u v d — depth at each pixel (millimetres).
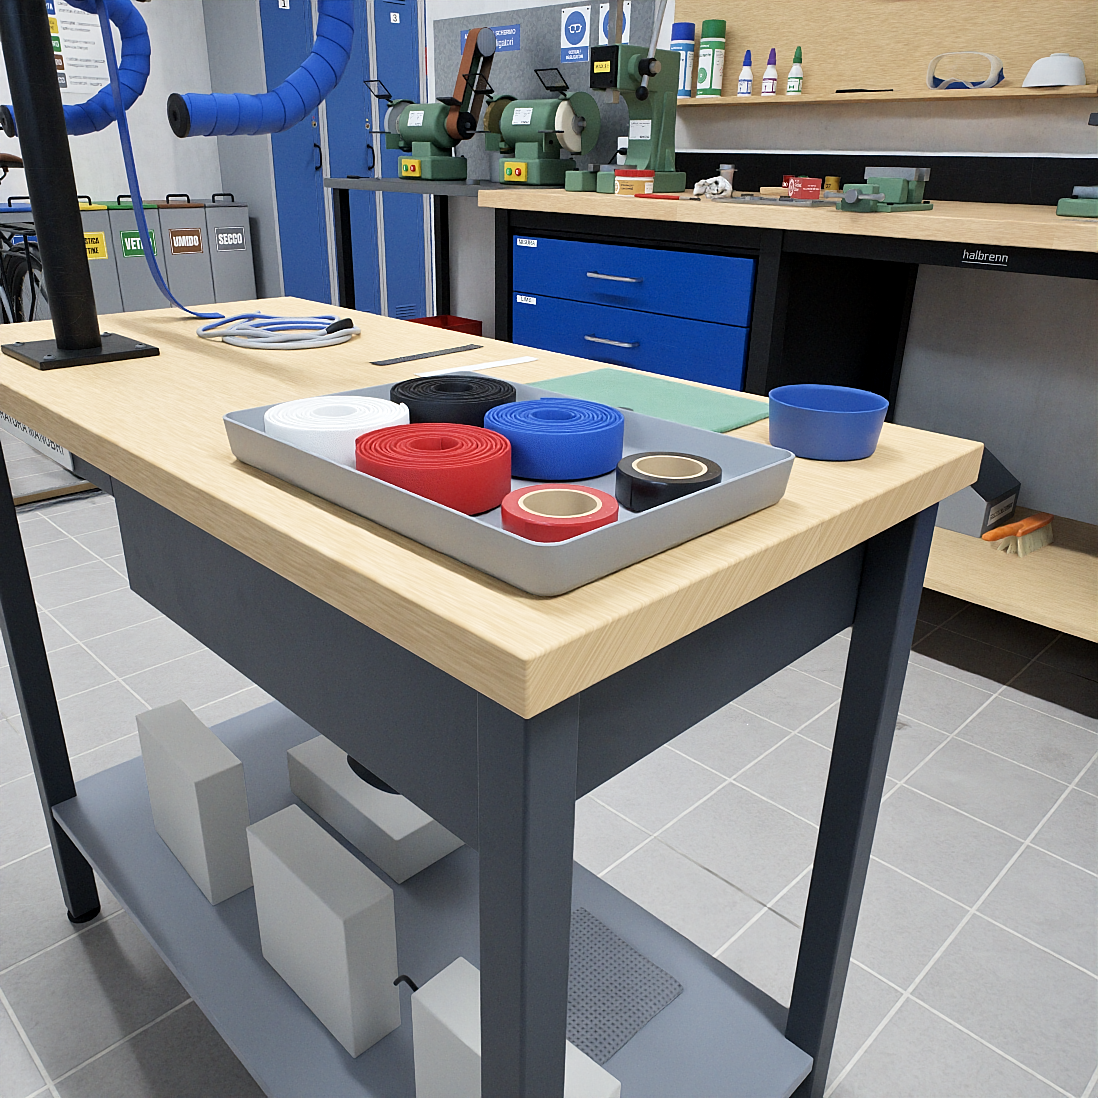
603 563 437
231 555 608
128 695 1822
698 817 1514
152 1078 1073
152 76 4260
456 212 3527
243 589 608
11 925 1280
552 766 438
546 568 413
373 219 4722
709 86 2531
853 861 793
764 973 1226
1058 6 1989
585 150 2730
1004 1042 1136
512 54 3096
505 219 2406
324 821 1188
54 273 860
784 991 1200
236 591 617
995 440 2338
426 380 681
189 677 1888
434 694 475
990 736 1742
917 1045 1130
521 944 468
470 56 2964
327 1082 855
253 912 1044
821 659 1999
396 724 511
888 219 1671
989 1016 1170
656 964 986
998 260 1601
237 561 604
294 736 1359
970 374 2339
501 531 421
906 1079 1088
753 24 2480
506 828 449
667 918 1312
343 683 543
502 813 448
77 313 878
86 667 1917
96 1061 1092
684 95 2603
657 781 1599
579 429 564
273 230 4383
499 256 2458
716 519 496
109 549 2481
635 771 1624
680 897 1350
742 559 474
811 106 2449
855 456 625
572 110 2669
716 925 1302
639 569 457
